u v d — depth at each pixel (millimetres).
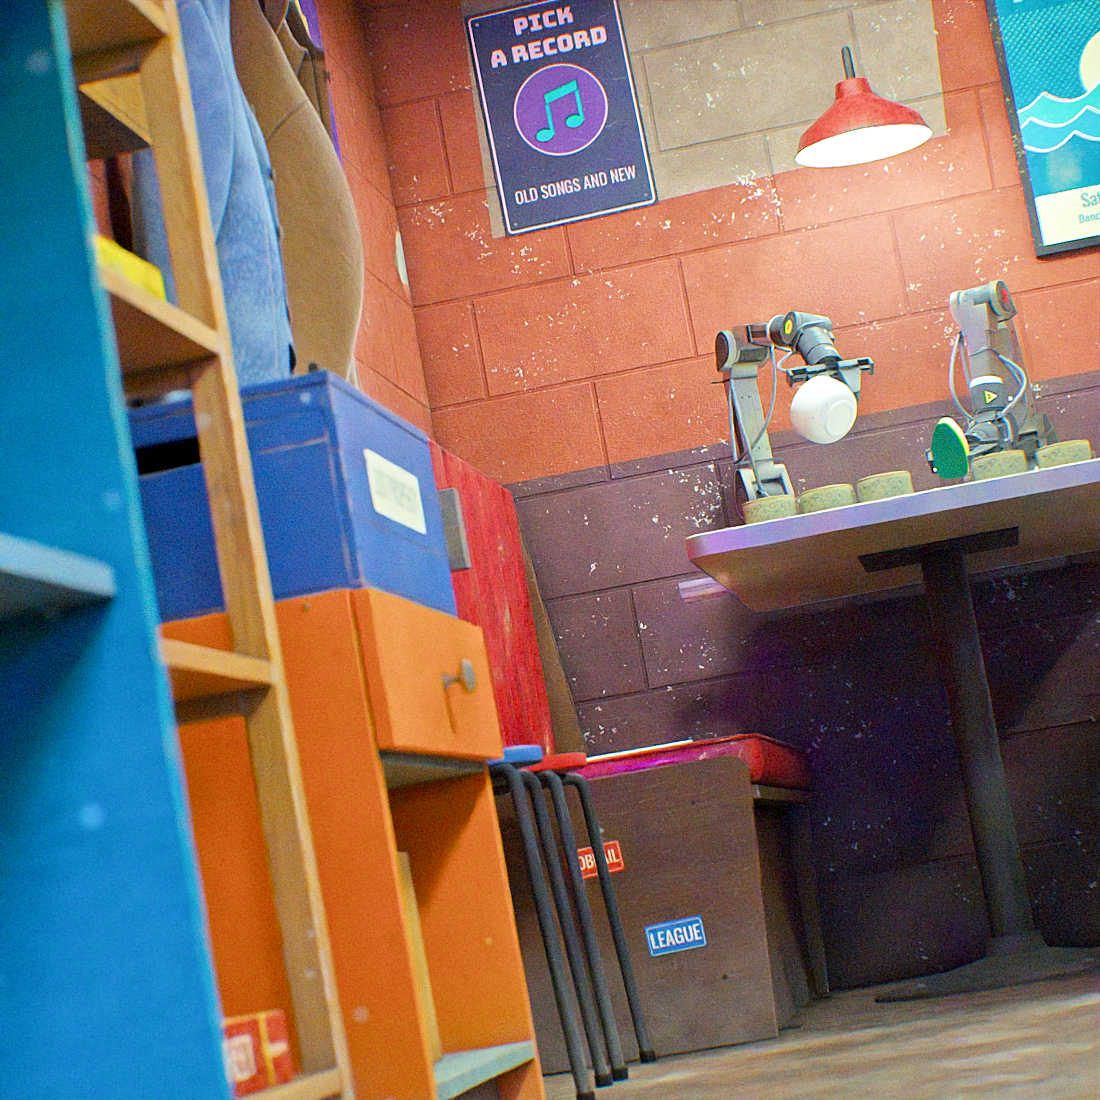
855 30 5517
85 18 2533
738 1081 3488
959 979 4620
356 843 2605
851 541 4472
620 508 5513
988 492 4243
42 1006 1681
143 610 1691
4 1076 1681
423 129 5641
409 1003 2584
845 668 5417
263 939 2611
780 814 5290
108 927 1678
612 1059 3889
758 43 5546
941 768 5372
